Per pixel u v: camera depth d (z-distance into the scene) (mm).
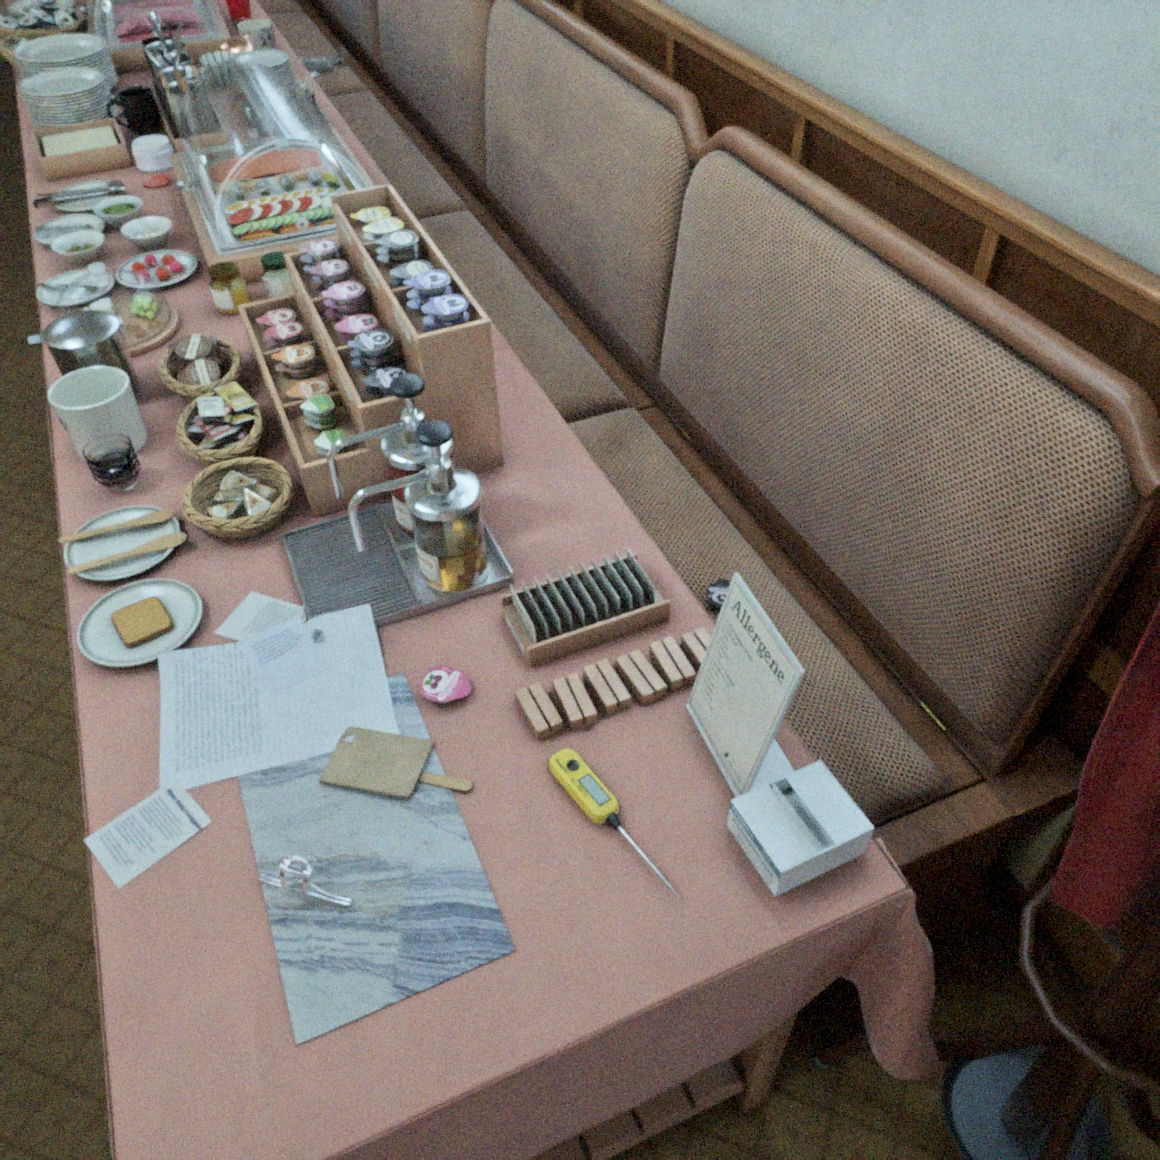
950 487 1393
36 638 2362
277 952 1014
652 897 1048
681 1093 1479
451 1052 941
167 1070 937
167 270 2025
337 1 3987
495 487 1544
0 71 5294
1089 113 1234
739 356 1815
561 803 1132
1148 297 1187
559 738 1198
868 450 1540
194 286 2030
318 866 1082
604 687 1227
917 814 1492
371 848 1096
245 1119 905
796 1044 1659
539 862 1080
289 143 1941
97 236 2115
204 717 1233
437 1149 973
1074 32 1221
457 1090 917
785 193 1683
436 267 1578
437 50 2984
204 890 1067
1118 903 1118
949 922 1700
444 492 1283
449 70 2925
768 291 1696
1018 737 1478
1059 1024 1126
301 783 1159
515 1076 935
